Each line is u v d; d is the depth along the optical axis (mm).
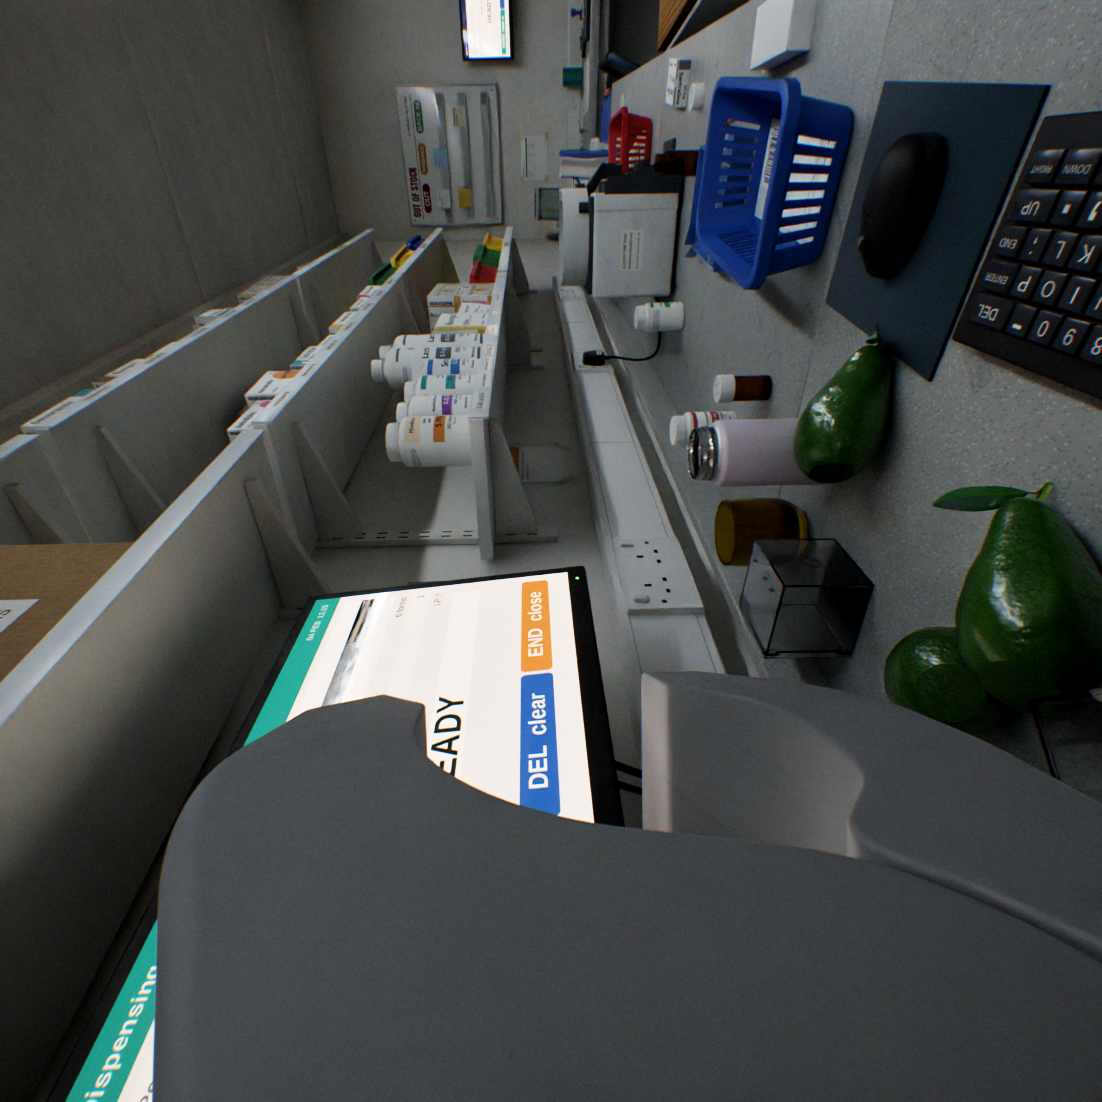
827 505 629
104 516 817
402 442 773
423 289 1842
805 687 92
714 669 623
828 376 620
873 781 56
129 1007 304
